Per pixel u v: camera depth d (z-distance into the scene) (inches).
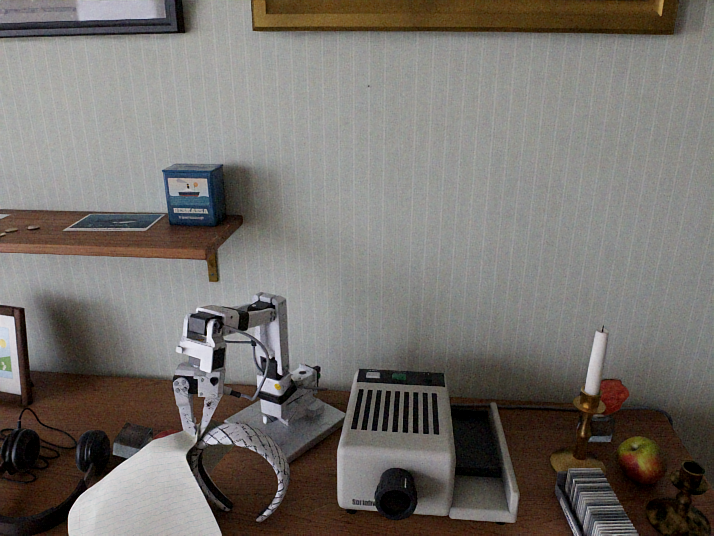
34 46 38.60
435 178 39.07
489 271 41.11
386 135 38.36
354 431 31.84
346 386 45.96
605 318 41.49
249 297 43.94
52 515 31.27
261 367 37.77
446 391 36.54
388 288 42.43
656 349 41.95
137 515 29.92
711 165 36.79
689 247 38.92
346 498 31.09
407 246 41.08
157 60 38.11
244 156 39.92
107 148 40.75
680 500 31.23
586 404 34.30
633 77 35.39
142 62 38.26
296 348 45.15
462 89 36.77
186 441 30.57
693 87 35.20
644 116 36.16
